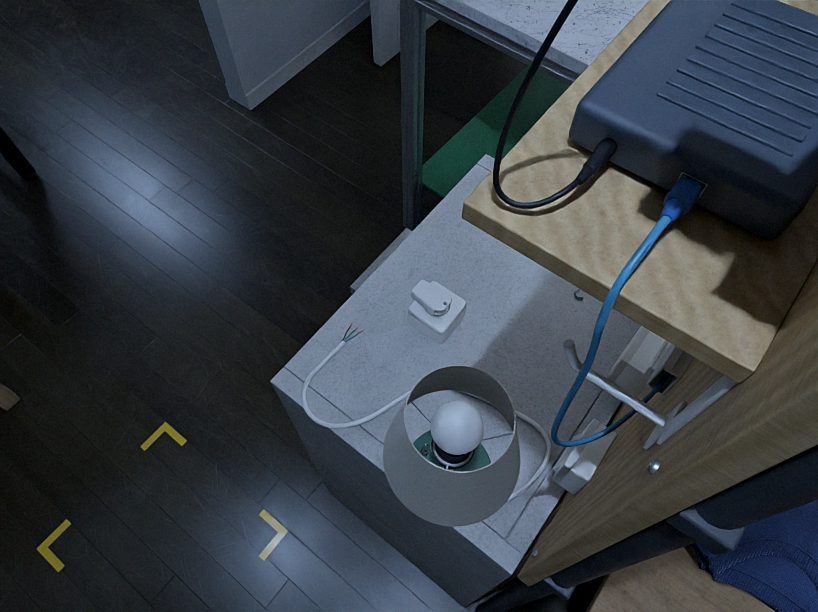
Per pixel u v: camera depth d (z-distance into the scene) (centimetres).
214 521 159.7
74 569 154.4
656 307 30.8
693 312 30.6
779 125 32.0
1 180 216.9
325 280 195.9
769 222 31.0
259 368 180.9
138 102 236.0
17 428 172.5
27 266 199.1
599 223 33.4
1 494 163.7
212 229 206.1
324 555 155.4
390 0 225.2
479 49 250.2
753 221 31.6
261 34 218.2
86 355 183.4
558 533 63.5
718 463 27.5
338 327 97.7
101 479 165.3
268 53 226.0
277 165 220.1
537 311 98.9
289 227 206.4
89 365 181.8
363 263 199.1
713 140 31.7
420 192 188.7
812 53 34.9
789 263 32.0
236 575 153.3
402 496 73.3
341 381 93.1
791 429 22.7
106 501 162.4
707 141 31.7
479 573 95.8
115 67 245.6
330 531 158.2
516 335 96.8
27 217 208.9
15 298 193.2
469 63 246.1
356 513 153.8
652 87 33.7
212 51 250.3
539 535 83.6
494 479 65.8
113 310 190.9
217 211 209.9
